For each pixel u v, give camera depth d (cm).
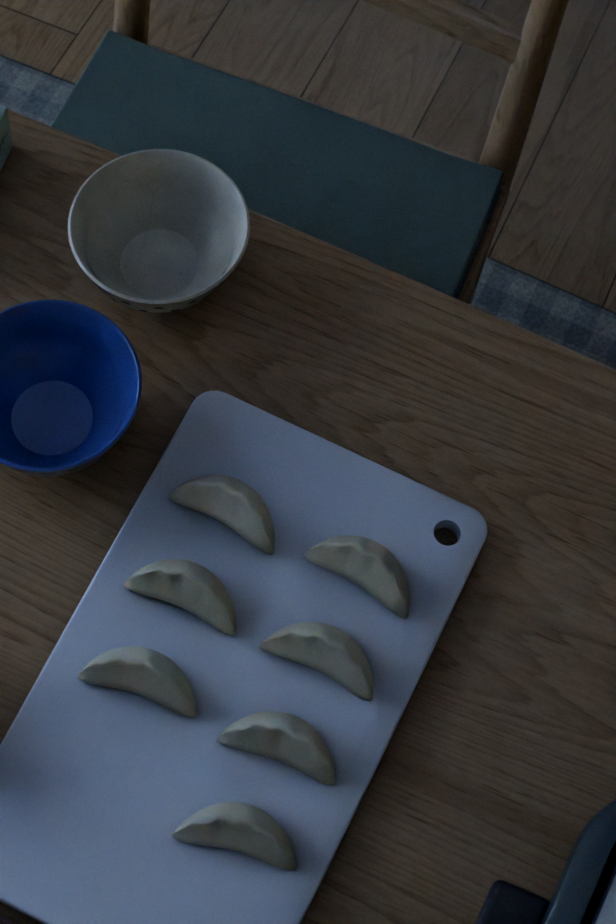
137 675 99.8
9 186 116.8
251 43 211.3
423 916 98.2
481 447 111.3
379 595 103.9
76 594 104.9
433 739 102.9
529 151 207.7
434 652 105.2
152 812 98.2
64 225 115.8
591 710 104.4
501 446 111.4
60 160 118.0
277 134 152.0
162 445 109.5
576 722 104.0
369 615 104.4
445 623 104.7
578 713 104.2
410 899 98.6
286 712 101.4
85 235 111.0
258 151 151.0
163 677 99.3
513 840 100.6
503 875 99.6
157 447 109.5
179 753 99.8
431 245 148.3
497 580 107.5
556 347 114.8
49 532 106.5
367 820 100.4
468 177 151.6
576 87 212.5
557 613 106.9
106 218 112.9
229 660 102.5
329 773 98.9
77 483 108.0
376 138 152.6
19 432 107.9
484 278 199.0
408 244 148.2
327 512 107.0
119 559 104.6
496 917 93.4
